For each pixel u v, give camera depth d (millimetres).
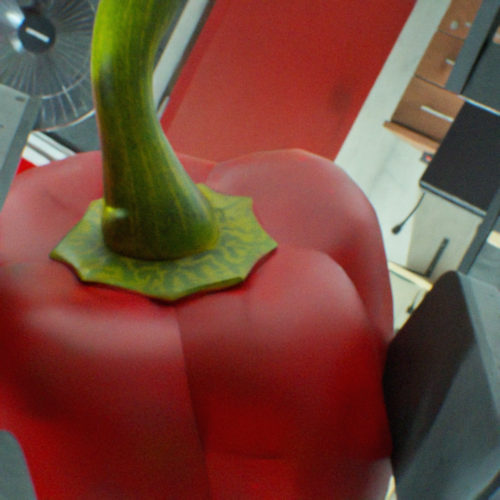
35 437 110
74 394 111
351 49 2844
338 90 2895
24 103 118
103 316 118
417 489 125
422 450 127
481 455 114
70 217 142
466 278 136
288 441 122
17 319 113
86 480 113
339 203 142
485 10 1013
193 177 152
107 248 134
